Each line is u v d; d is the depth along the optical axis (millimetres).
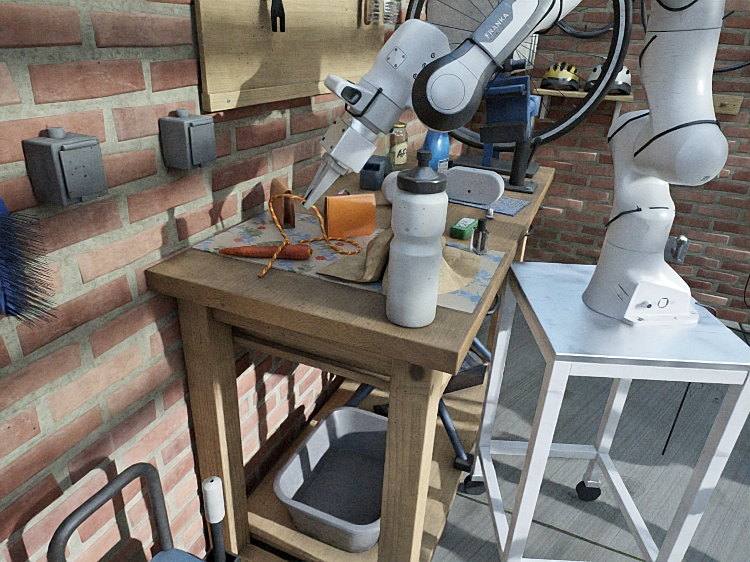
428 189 655
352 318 760
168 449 1043
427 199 660
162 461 1036
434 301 739
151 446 991
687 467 1756
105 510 916
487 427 1479
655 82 878
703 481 1034
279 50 1070
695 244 2662
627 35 1407
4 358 686
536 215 2927
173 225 926
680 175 865
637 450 1818
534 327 1048
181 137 833
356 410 1499
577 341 954
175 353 1002
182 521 1138
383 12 1418
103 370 845
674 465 1761
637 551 1455
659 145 883
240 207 1098
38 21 637
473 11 1798
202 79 898
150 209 864
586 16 2470
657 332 998
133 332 889
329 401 1731
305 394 1605
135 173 822
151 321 924
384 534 970
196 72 897
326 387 1747
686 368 923
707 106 859
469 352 1864
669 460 1782
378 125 837
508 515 1543
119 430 906
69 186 654
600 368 926
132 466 809
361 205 1031
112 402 878
